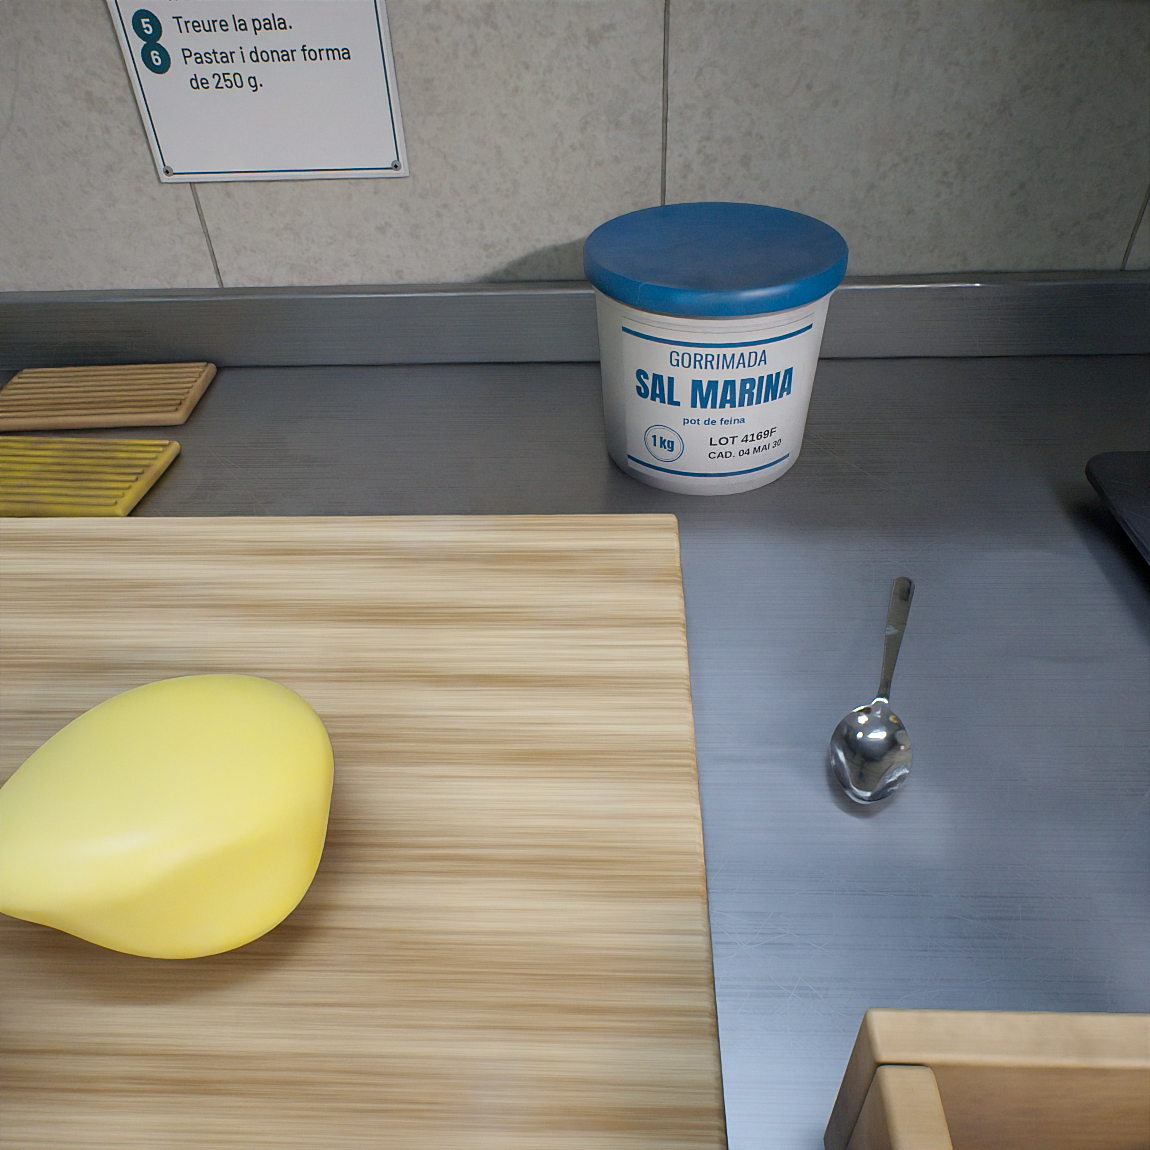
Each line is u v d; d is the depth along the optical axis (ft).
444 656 1.145
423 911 0.873
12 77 1.760
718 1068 0.756
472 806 0.966
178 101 1.760
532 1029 0.783
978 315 1.890
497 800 0.971
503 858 0.916
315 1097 0.746
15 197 1.902
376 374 1.980
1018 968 0.913
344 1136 0.723
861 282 1.866
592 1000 0.801
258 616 1.216
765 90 1.728
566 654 1.141
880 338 1.929
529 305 1.912
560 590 1.238
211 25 1.678
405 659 1.143
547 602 1.220
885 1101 0.611
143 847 0.717
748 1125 0.810
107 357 2.021
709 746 1.147
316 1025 0.792
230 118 1.775
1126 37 1.654
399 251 1.943
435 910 0.874
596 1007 0.796
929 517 1.509
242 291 1.936
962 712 1.177
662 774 0.991
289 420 1.834
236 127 1.785
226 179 1.848
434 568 1.284
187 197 1.889
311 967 0.833
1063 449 1.657
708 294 1.322
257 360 2.012
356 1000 0.808
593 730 1.043
